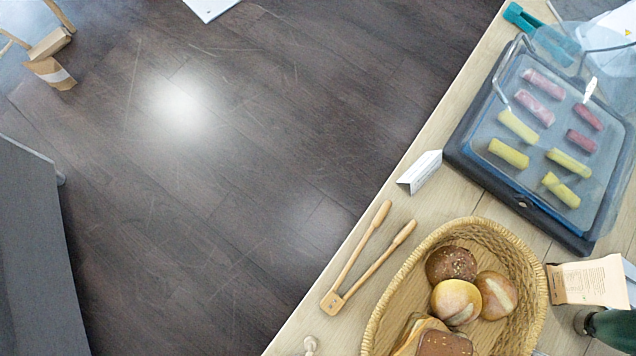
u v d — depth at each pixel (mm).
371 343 534
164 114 1518
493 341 545
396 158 1467
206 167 1450
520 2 754
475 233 574
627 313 430
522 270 549
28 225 1064
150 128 1499
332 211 1402
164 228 1377
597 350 539
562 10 740
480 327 552
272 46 1620
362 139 1490
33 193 1147
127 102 1536
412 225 575
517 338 516
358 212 1401
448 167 636
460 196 620
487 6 1713
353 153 1472
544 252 591
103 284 1309
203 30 1648
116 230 1371
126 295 1299
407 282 575
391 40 1636
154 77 1573
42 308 989
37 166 1221
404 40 1637
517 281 561
